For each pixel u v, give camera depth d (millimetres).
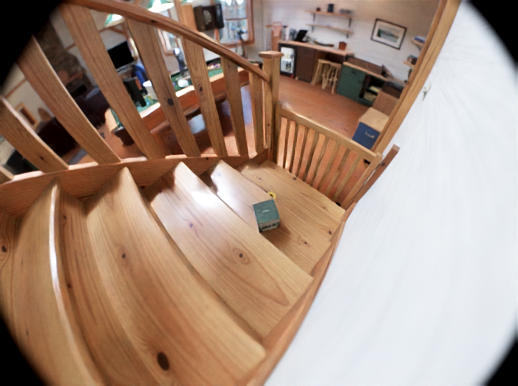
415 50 1529
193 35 450
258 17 2768
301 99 2756
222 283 546
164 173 826
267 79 924
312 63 2746
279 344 300
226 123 2353
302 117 1031
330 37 2412
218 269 572
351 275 341
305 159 1903
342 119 2403
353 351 137
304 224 864
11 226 199
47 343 101
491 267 51
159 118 1391
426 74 721
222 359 278
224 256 598
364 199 936
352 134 2187
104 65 309
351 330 177
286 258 591
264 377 226
